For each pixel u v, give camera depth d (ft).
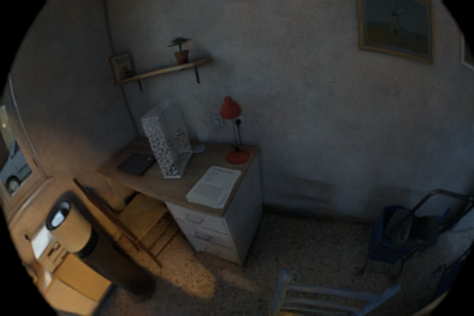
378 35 2.101
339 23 2.300
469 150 2.033
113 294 3.150
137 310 2.900
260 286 3.590
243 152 3.993
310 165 4.124
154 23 3.306
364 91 2.790
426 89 2.158
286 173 4.501
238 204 3.405
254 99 3.705
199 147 4.489
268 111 3.751
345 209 4.493
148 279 3.626
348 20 2.204
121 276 2.732
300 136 3.812
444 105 2.068
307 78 3.088
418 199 3.391
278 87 3.387
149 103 4.777
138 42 3.724
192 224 3.479
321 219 4.971
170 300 3.292
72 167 3.453
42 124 2.480
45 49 2.018
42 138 2.520
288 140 3.969
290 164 4.308
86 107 3.719
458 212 2.841
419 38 1.723
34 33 1.470
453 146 2.296
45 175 2.713
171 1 2.892
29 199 2.068
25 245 1.613
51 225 1.695
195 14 2.978
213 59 3.475
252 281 3.728
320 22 2.417
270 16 2.641
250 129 4.150
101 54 3.762
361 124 3.150
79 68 3.216
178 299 3.335
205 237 3.652
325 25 2.416
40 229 2.076
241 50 3.192
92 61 3.549
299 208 5.059
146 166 3.966
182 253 4.533
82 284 2.378
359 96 2.881
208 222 3.153
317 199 4.634
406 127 2.742
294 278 3.637
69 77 2.995
